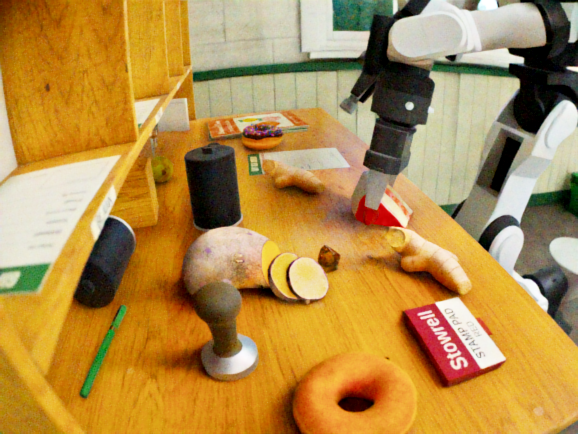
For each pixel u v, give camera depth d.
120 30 0.325
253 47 1.558
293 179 0.731
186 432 0.300
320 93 1.712
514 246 0.828
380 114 0.547
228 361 0.359
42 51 0.308
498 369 0.349
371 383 0.306
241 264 0.451
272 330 0.422
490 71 1.806
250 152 0.957
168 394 0.338
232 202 0.576
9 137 0.335
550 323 0.397
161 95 0.658
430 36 0.467
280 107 1.705
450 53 0.470
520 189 0.820
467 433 0.287
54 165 0.342
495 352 0.353
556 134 0.731
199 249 0.437
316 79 1.682
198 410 0.323
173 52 0.901
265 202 0.705
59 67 0.323
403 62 0.515
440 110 1.873
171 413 0.318
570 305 1.462
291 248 0.569
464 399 0.322
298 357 0.386
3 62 0.296
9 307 0.149
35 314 0.147
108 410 0.311
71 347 0.381
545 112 0.745
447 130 1.935
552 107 0.725
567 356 0.346
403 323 0.424
